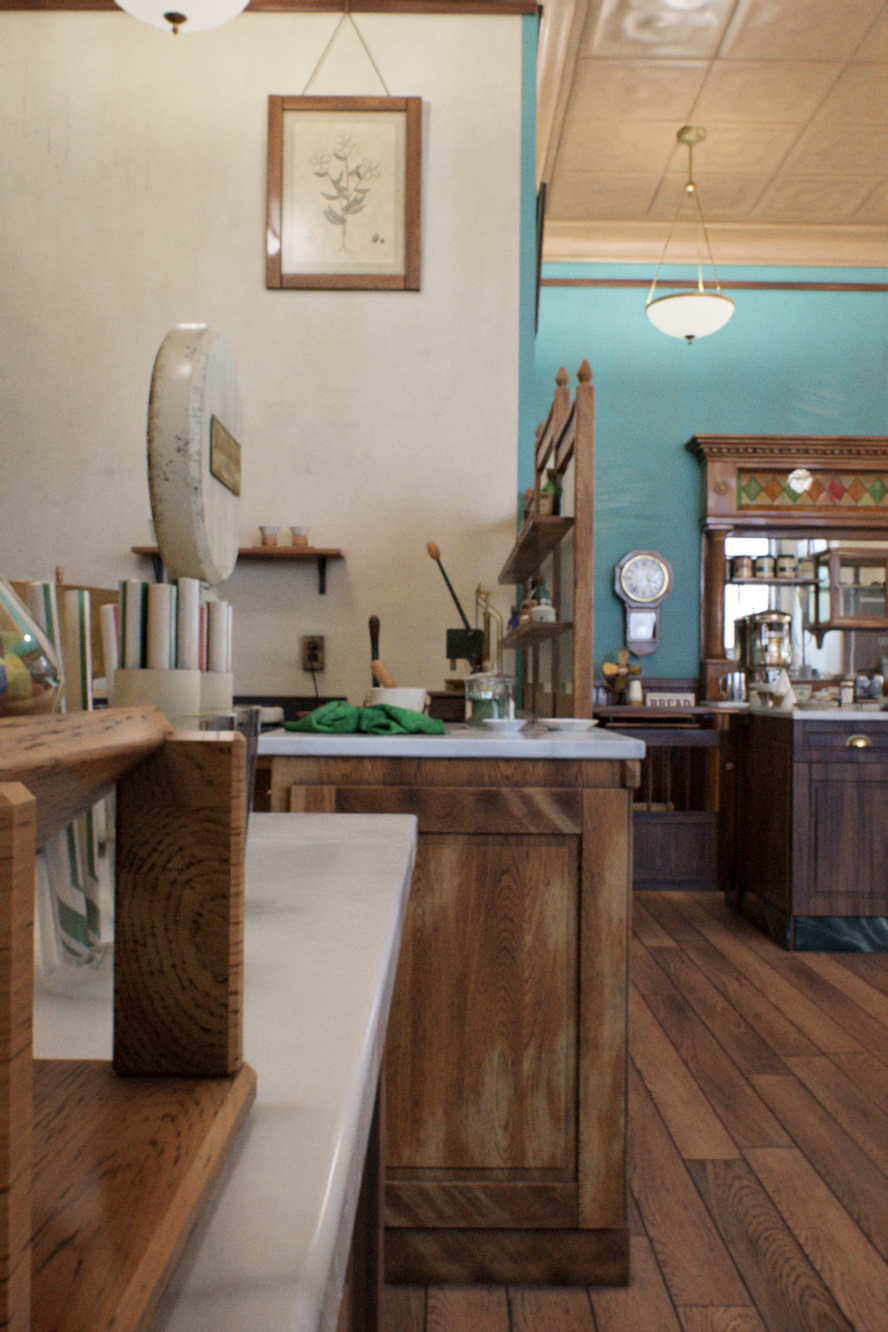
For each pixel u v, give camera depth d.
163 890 0.308
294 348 4.432
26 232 4.437
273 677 4.411
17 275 4.435
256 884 0.677
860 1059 3.304
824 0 4.928
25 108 4.445
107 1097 0.293
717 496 7.301
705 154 6.377
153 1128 0.274
